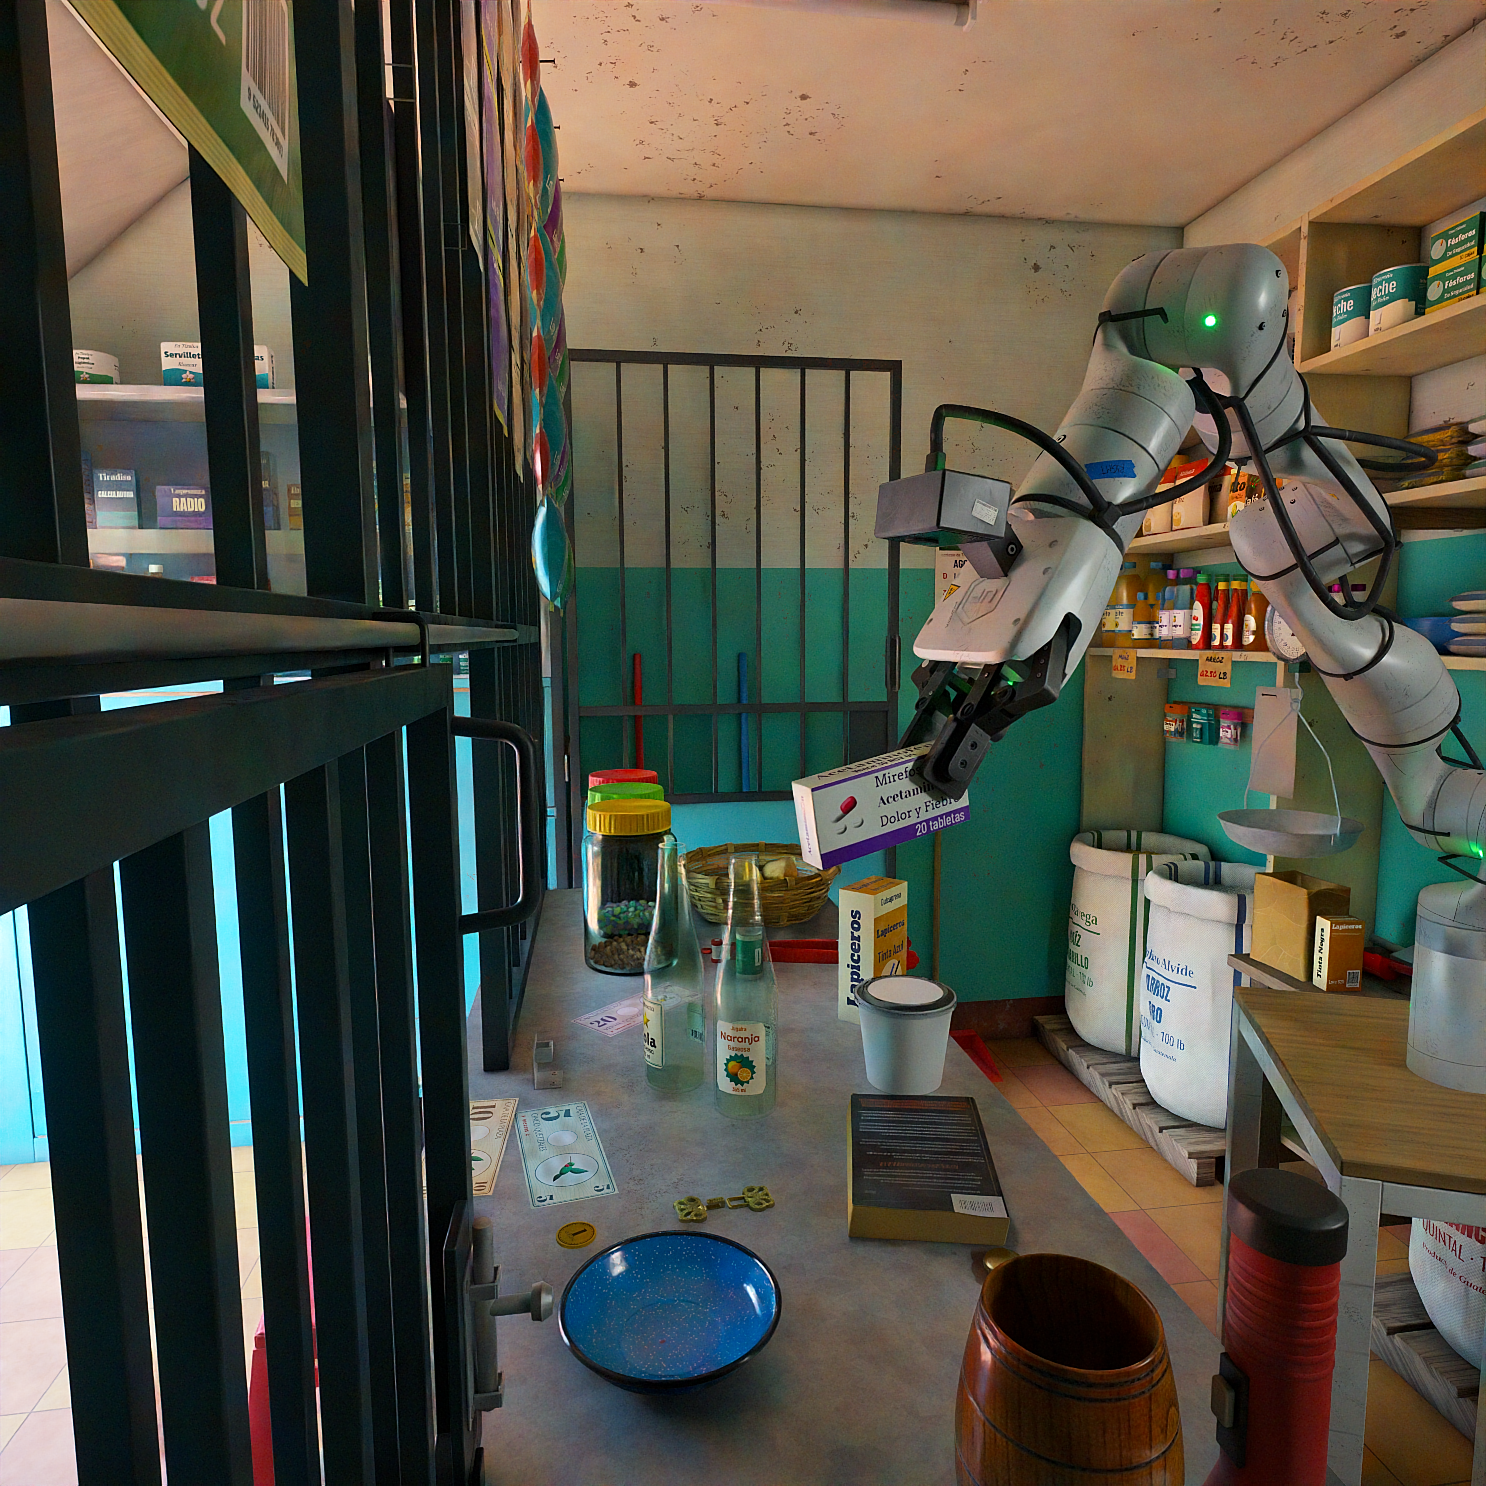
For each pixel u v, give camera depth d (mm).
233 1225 193
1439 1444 1597
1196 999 2415
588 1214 717
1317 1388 410
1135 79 2182
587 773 2900
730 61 2103
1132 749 3126
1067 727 3110
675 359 2437
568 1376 561
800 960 1242
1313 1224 401
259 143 162
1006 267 2920
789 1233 693
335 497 405
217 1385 186
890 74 2155
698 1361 566
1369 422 2163
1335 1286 408
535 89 999
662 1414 533
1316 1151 944
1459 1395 1603
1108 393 571
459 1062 473
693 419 2835
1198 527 2496
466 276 872
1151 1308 424
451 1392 449
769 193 2737
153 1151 180
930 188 2711
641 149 2481
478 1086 922
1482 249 1712
